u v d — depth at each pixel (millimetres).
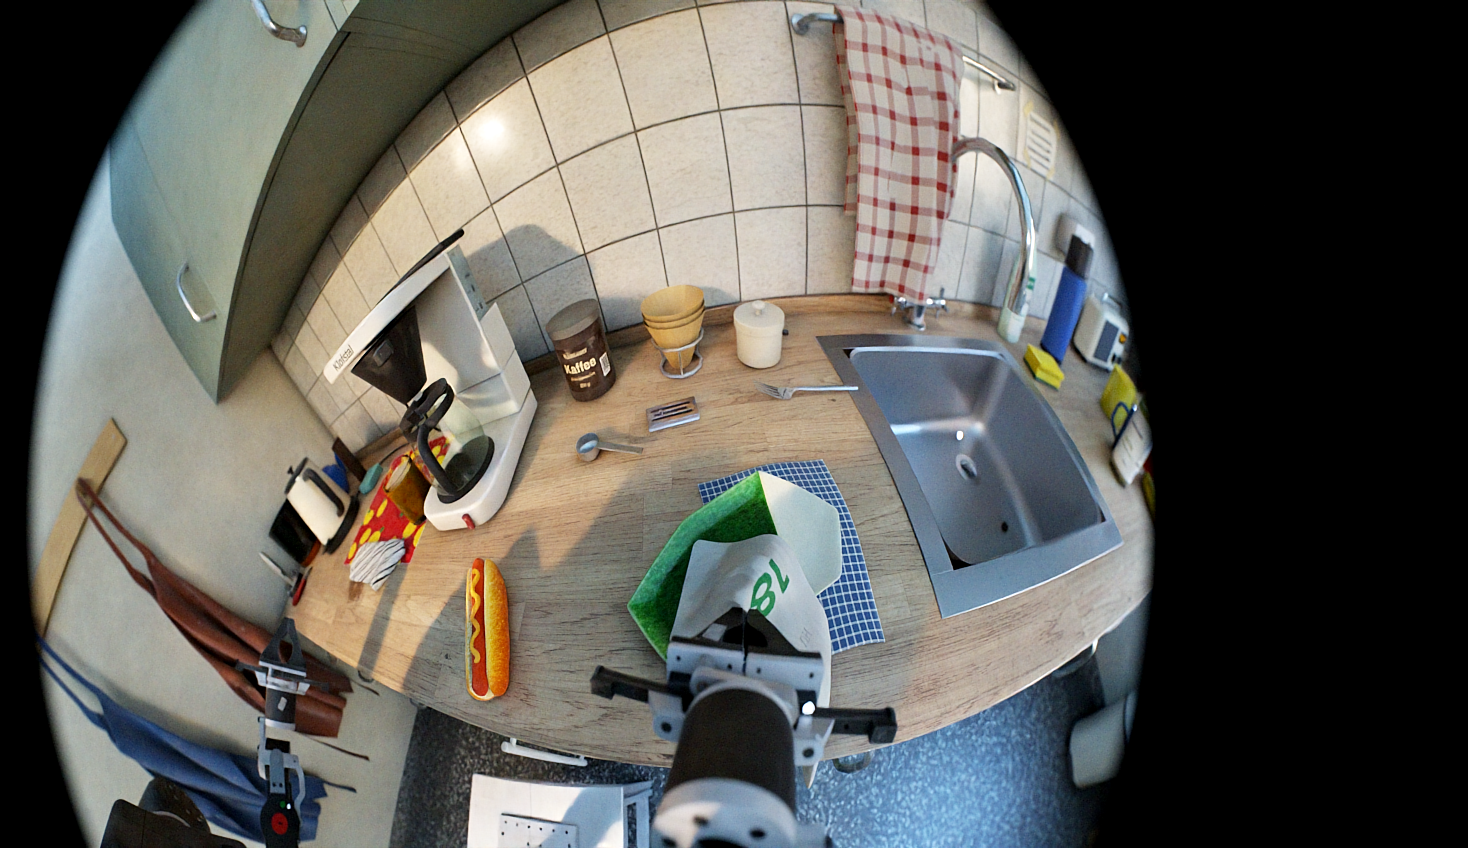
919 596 187
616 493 409
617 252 495
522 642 345
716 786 76
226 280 219
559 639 330
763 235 408
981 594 142
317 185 262
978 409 303
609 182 407
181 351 296
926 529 207
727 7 163
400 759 1130
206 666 415
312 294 556
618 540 369
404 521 603
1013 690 85
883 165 202
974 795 318
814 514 264
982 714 418
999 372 224
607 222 458
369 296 580
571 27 226
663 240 464
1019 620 101
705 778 81
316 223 361
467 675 295
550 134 356
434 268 329
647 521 368
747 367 446
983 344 242
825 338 413
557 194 431
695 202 404
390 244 492
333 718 803
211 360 334
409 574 499
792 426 353
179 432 361
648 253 486
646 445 436
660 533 352
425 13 118
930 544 198
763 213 381
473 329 430
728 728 95
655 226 449
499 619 332
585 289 556
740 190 368
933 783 450
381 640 440
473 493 461
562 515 426
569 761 544
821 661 115
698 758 91
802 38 154
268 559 655
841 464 296
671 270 500
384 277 548
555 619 345
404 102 254
